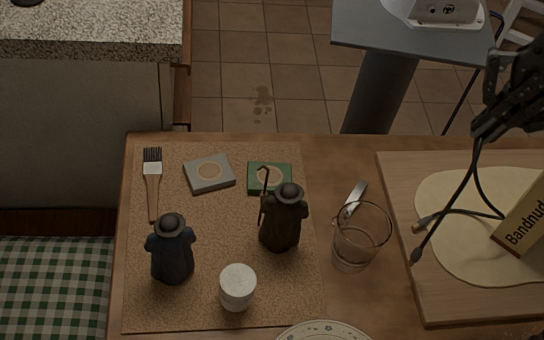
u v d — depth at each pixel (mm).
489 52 577
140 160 911
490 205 791
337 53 2292
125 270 788
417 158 968
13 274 1006
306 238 855
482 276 830
